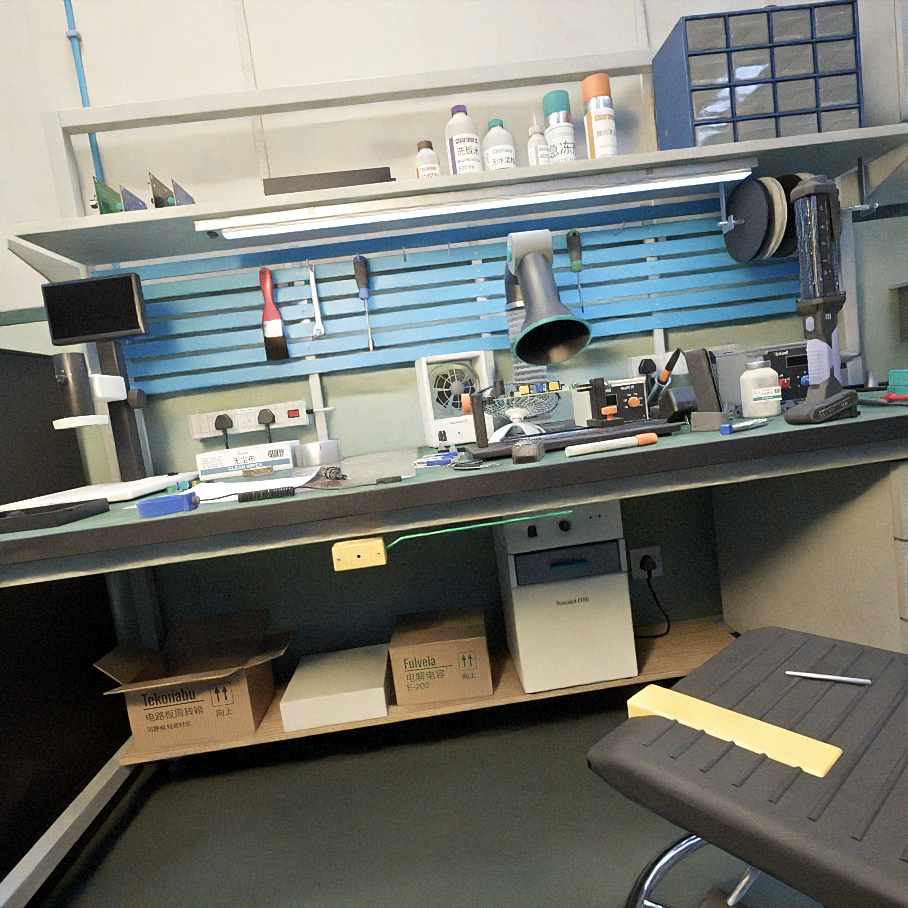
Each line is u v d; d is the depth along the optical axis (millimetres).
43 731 1175
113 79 1406
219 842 1218
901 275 1570
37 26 1385
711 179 1247
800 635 704
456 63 1451
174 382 1424
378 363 1450
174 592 1526
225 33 1412
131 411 1265
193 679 1162
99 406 1405
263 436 1504
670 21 1474
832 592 1062
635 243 1518
